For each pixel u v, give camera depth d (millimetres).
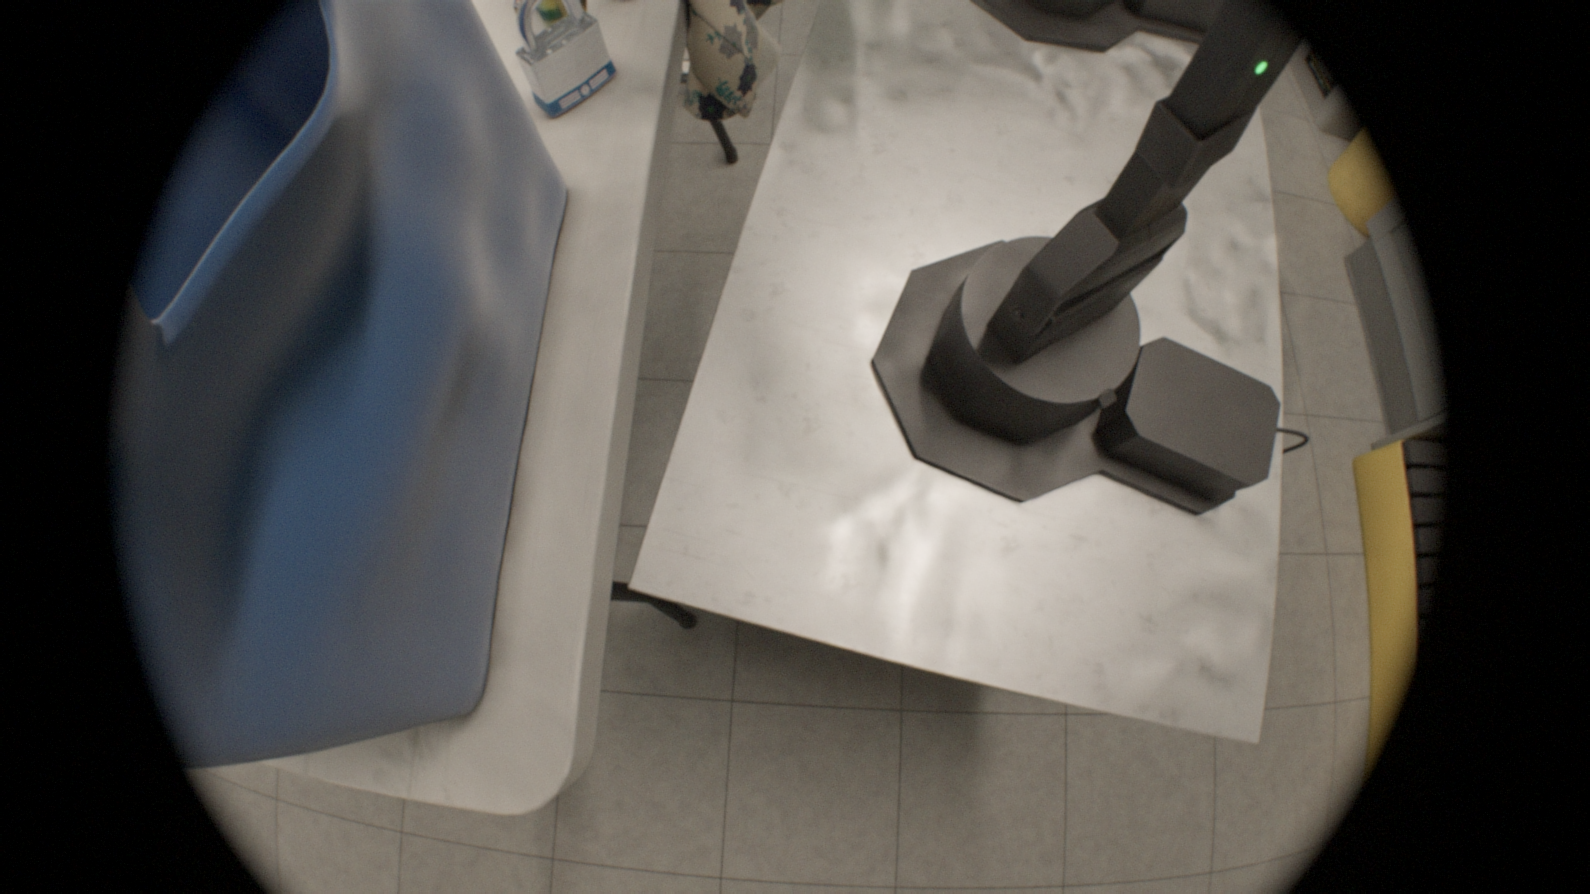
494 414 318
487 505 319
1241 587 405
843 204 495
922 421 434
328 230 177
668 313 1217
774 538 423
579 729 333
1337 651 1003
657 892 936
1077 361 366
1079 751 980
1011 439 426
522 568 350
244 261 141
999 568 414
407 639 252
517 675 334
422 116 232
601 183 422
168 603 135
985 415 409
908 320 456
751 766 989
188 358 134
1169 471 407
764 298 473
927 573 414
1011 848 942
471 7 263
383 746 323
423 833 962
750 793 977
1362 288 1180
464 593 299
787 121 521
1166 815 944
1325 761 948
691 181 1303
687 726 1008
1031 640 400
